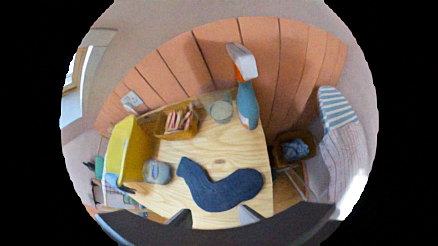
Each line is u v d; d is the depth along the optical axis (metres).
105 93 0.248
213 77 0.324
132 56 0.173
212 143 0.317
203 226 0.177
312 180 0.556
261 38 0.199
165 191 0.264
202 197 0.216
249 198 0.191
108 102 0.337
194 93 0.383
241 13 0.135
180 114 0.345
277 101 0.429
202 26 0.174
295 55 0.221
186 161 0.285
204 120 0.374
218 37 0.205
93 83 0.117
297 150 0.636
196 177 0.251
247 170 0.231
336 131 0.162
